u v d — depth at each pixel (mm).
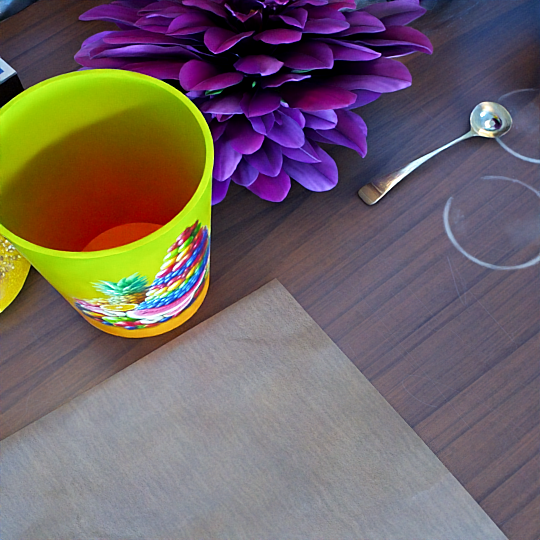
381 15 355
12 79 427
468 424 376
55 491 364
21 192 327
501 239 411
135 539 356
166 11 333
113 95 311
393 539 355
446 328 394
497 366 386
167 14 330
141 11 345
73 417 376
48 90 300
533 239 411
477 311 397
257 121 389
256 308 395
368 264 406
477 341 391
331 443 372
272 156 399
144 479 366
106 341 391
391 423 375
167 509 361
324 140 418
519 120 437
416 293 400
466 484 366
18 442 370
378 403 379
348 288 401
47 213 357
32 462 368
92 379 385
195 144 309
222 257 407
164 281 320
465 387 383
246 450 371
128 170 364
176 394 381
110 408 378
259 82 353
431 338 392
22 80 448
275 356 387
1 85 425
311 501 361
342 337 392
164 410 378
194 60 326
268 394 381
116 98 313
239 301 397
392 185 414
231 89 341
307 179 413
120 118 325
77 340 392
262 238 411
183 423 376
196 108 292
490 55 454
